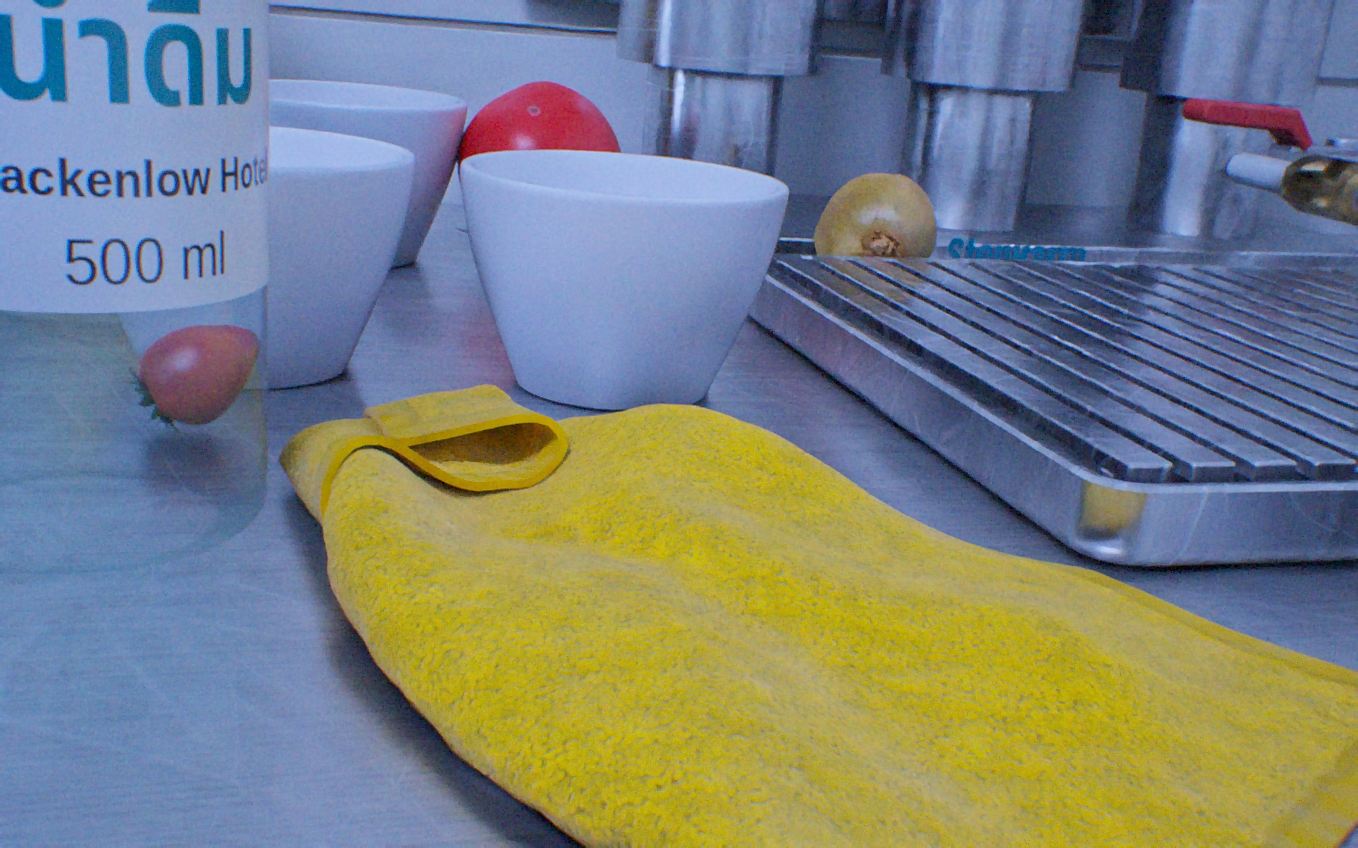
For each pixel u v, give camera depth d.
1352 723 0.262
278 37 0.692
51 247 0.260
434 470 0.312
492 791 0.222
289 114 0.528
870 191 0.575
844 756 0.215
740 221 0.394
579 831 0.202
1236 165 0.716
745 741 0.208
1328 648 0.298
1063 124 0.811
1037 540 0.343
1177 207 0.732
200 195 0.272
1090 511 0.325
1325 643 0.300
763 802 0.195
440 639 0.237
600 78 0.736
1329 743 0.254
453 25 0.712
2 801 0.210
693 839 0.188
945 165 0.691
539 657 0.228
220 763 0.223
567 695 0.219
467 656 0.231
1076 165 0.820
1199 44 0.699
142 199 0.264
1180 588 0.322
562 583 0.253
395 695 0.247
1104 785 0.227
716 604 0.257
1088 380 0.402
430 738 0.235
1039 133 0.808
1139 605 0.298
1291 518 0.331
